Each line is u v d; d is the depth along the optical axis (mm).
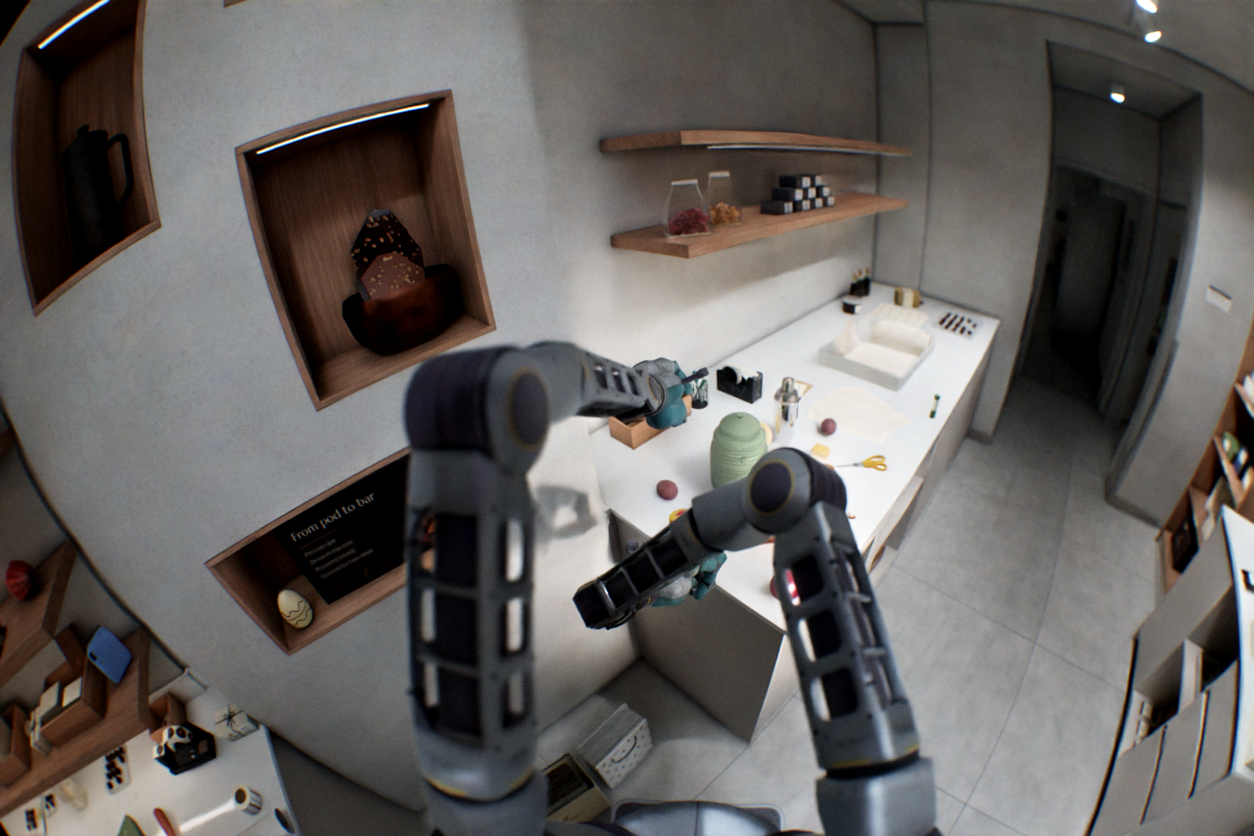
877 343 2105
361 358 832
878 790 297
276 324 588
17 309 182
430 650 358
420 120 727
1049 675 1374
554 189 1210
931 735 1354
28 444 249
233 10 279
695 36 1257
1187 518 1396
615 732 1303
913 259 2654
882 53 2011
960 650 1633
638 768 1458
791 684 1445
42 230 206
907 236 2606
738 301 1996
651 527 1278
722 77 1418
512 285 879
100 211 289
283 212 668
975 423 2807
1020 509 2234
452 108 637
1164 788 427
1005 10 1257
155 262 391
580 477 1219
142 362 423
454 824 284
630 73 1182
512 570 1171
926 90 1963
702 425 1666
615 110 1215
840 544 499
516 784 312
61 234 274
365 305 724
